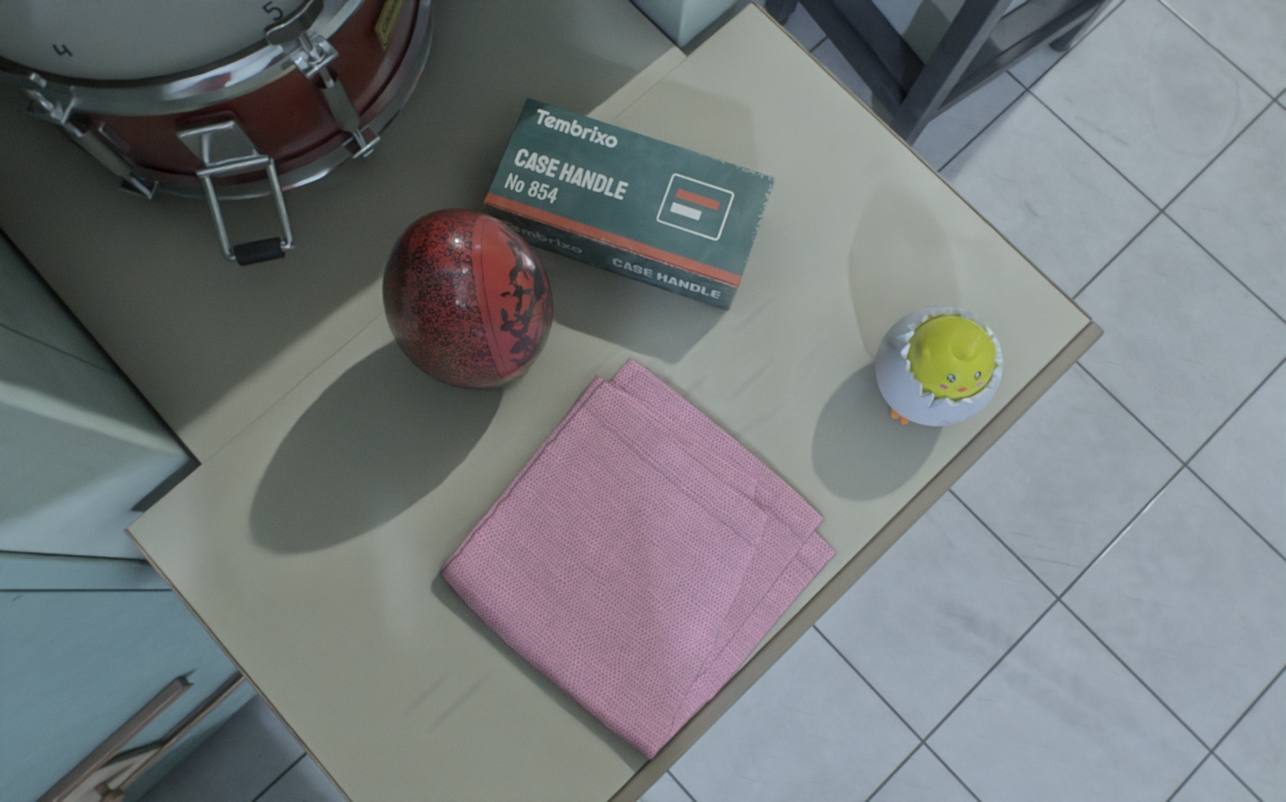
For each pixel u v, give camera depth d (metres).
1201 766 1.260
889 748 1.257
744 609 0.504
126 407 0.496
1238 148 1.453
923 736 1.261
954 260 0.553
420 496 0.518
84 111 0.475
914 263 0.552
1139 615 1.300
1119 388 1.369
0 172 0.553
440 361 0.433
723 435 0.523
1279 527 1.330
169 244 0.546
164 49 0.445
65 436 0.417
